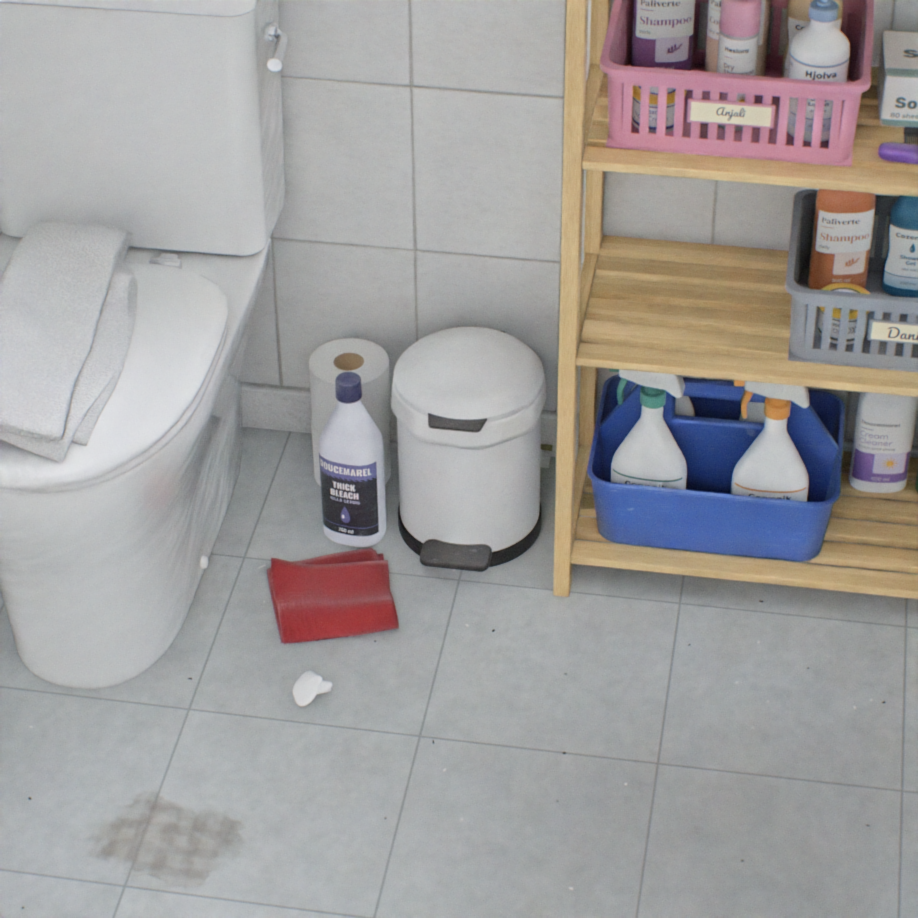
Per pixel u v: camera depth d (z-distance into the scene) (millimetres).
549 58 2951
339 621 3014
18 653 2995
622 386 2966
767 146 2668
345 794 2815
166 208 2971
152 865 2728
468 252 3153
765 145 2668
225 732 2902
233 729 2906
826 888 2685
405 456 3090
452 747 2876
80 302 2782
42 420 2604
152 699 2950
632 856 2730
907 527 3090
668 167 2670
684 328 2904
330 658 3007
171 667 2997
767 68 2843
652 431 2987
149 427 2649
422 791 2817
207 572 3144
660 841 2748
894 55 2732
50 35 2838
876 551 3052
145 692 2961
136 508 2722
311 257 3203
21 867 2727
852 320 2841
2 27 2842
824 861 2718
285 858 2734
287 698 2949
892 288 2938
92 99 2886
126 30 2815
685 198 3042
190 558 3032
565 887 2693
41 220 3017
